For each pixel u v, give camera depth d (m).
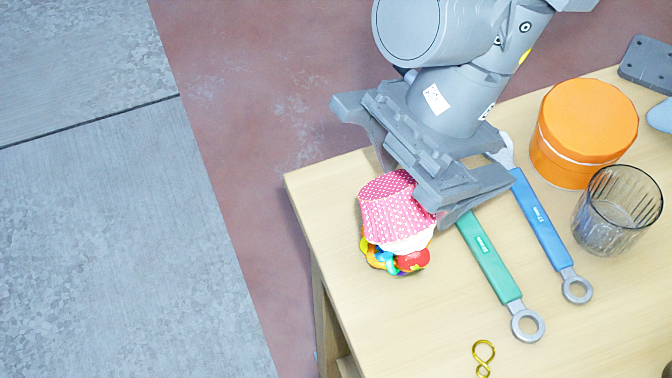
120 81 1.919
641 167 0.867
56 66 1.942
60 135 1.839
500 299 0.779
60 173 1.786
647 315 0.780
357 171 0.863
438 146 0.502
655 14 2.032
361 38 1.989
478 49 0.446
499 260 0.796
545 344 0.764
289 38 1.989
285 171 1.790
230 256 1.683
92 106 1.881
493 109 0.906
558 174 0.827
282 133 1.842
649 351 0.761
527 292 0.792
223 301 1.631
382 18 0.443
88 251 1.688
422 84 0.512
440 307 0.783
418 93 0.516
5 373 1.553
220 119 1.862
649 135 0.888
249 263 1.674
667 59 0.930
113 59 1.954
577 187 0.840
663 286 0.795
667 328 0.773
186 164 1.799
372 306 0.784
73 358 1.569
